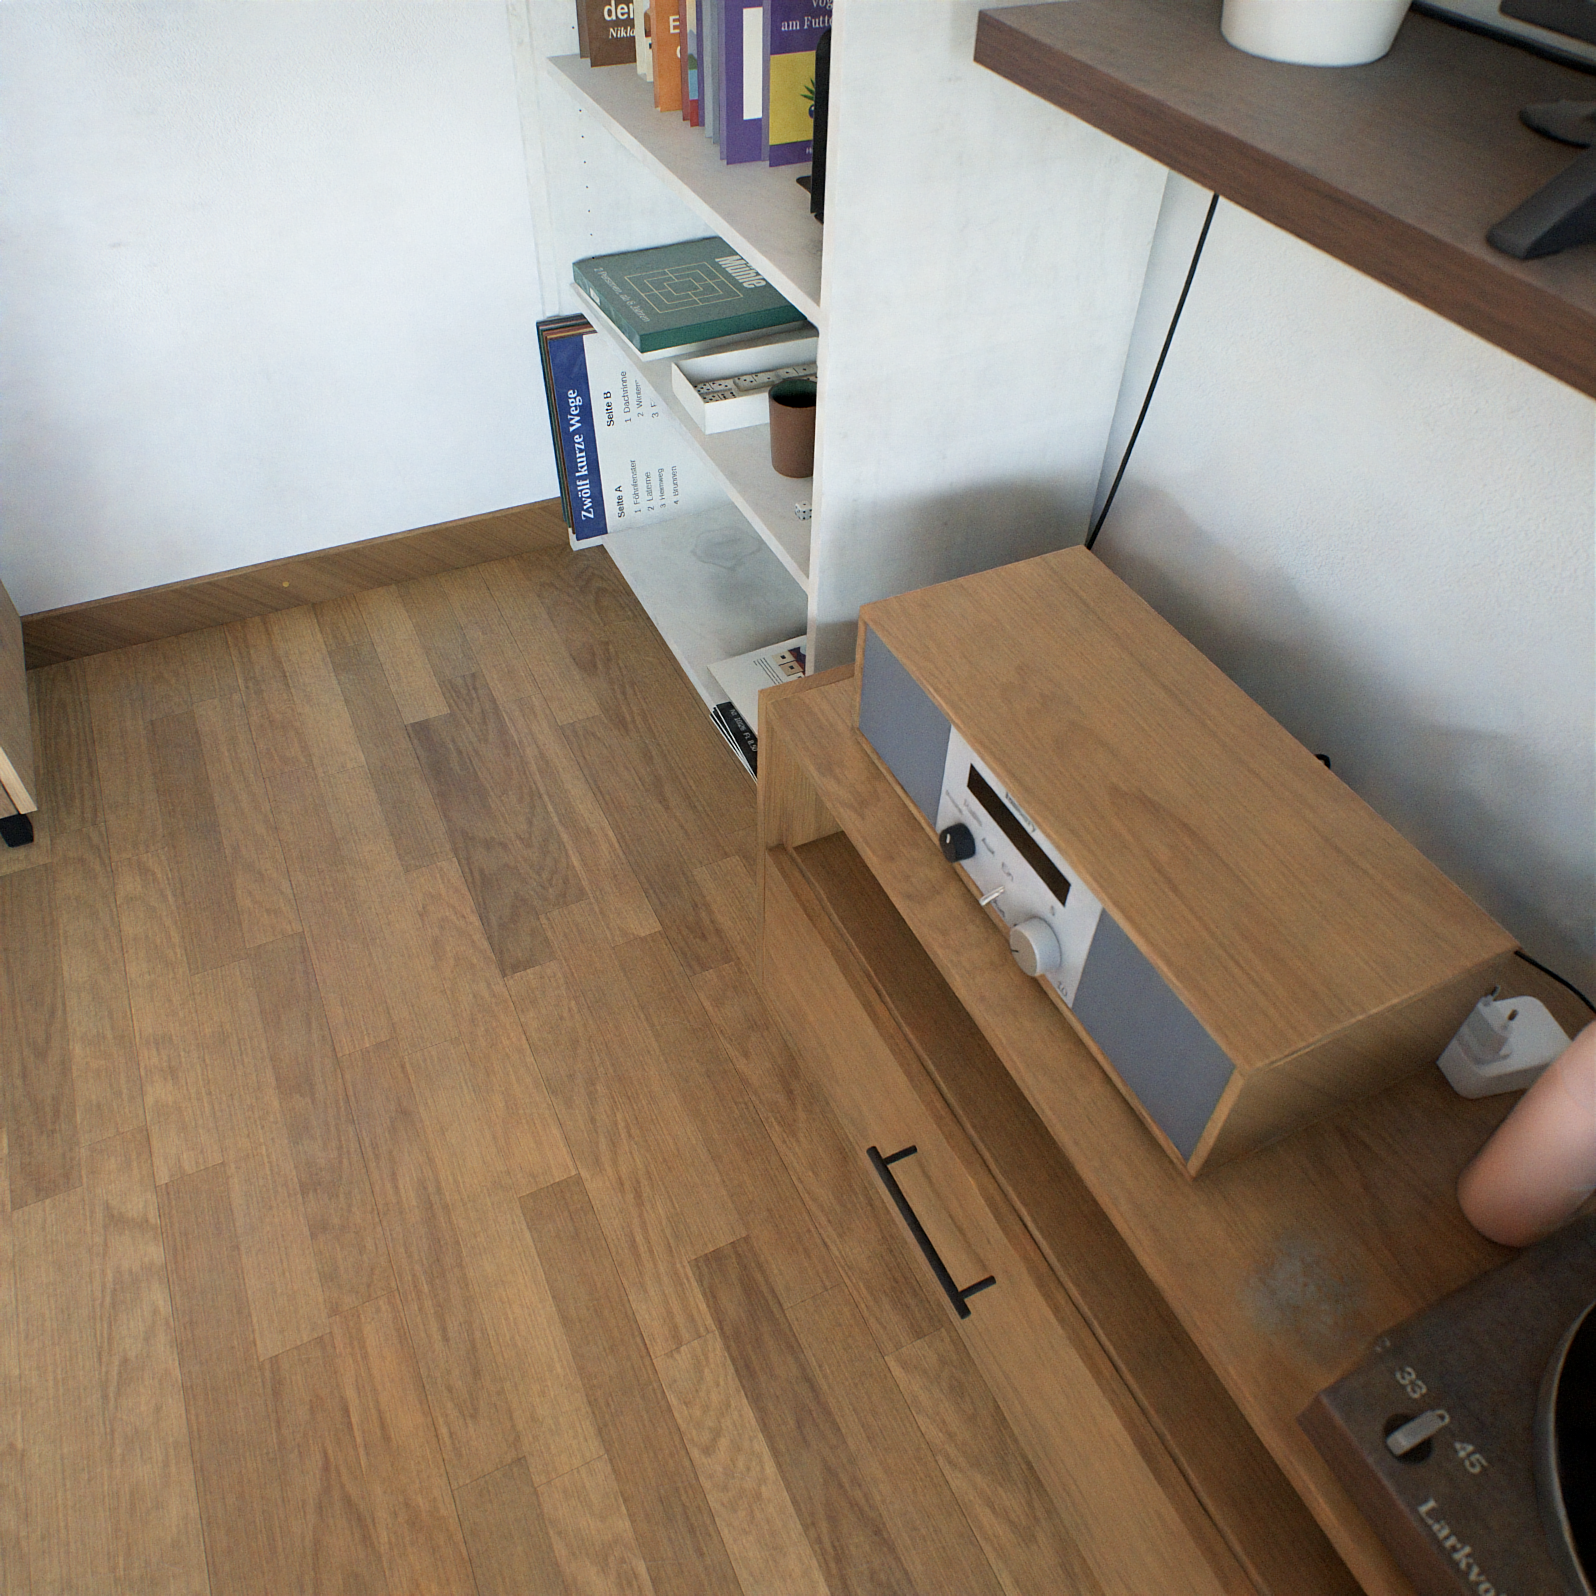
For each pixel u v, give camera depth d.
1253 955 0.744
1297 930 0.758
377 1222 1.279
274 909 1.559
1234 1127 0.744
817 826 1.224
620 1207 1.298
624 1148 1.345
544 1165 1.329
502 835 1.658
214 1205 1.286
